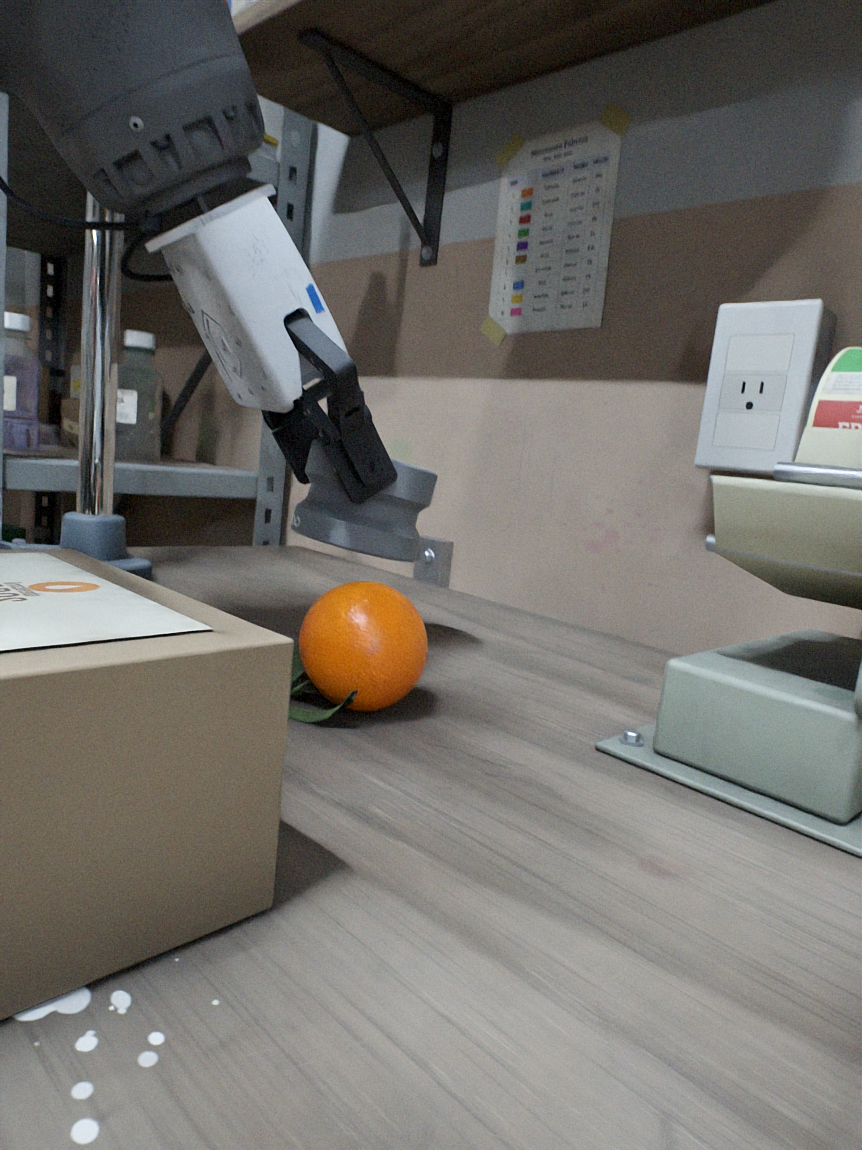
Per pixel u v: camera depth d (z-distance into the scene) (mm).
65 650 177
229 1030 177
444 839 275
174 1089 160
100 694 172
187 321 1167
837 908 258
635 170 629
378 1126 157
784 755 325
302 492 975
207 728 194
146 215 389
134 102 343
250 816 209
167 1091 159
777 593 562
